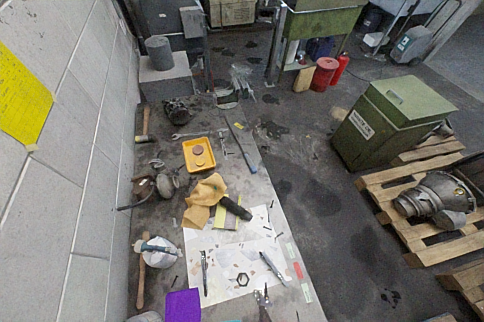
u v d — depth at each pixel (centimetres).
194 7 149.2
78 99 69.4
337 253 158.7
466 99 268.7
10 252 37.2
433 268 152.6
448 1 277.5
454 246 148.6
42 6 60.8
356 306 139.1
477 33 382.3
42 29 58.7
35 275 41.1
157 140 112.0
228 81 292.4
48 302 42.6
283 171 203.0
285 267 75.4
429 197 144.3
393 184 194.3
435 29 298.0
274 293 70.8
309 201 184.2
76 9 81.2
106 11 115.7
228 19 371.7
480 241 150.6
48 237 46.0
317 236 166.2
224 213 85.8
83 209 60.0
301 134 232.2
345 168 205.0
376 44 351.2
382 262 155.0
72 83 67.9
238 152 107.1
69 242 51.9
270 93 276.3
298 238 165.3
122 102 110.8
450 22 279.9
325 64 246.5
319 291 144.1
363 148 175.0
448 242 150.2
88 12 91.7
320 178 198.2
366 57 331.5
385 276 149.5
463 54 337.0
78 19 81.1
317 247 161.3
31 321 38.4
